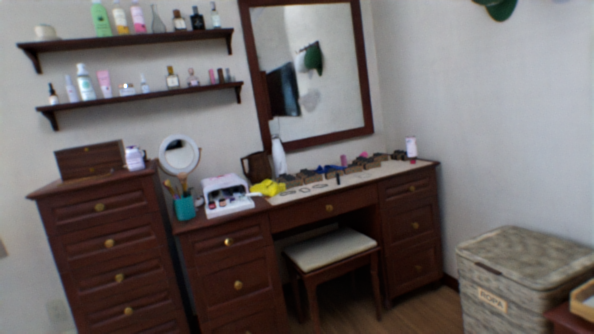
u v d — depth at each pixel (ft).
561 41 3.630
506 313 3.446
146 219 4.348
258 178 5.644
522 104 4.183
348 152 6.851
